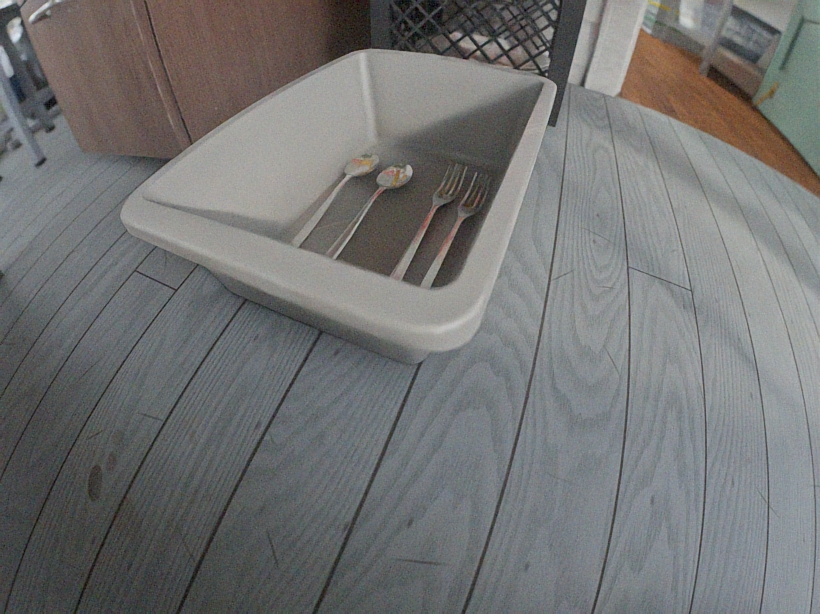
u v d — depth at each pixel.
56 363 0.250
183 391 0.251
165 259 0.336
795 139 0.813
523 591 0.182
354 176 0.400
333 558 0.192
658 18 1.903
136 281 0.316
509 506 0.216
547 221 0.387
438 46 0.601
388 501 0.216
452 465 0.232
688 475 0.222
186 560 0.176
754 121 0.905
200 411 0.242
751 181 0.543
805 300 0.346
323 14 0.523
